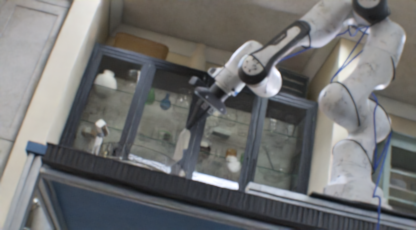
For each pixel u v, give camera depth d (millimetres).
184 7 3421
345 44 3227
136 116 3109
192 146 3094
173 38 3723
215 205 1181
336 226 1195
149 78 3236
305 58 3648
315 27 1571
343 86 1472
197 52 3532
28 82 2768
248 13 3354
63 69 2780
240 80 1660
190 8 3419
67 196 1425
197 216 1224
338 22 1586
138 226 1539
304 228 1208
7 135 2609
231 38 3616
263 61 1537
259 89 1596
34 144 1190
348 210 1263
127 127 3026
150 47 3382
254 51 1569
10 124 2645
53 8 2994
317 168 3041
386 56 1496
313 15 1590
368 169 1414
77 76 2998
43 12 2978
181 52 3745
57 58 2802
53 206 1426
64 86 2738
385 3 1493
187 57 3749
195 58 3501
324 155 2975
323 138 3082
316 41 1590
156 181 1171
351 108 1462
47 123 2630
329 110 1468
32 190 1153
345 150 1431
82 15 2952
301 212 1199
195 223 1402
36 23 2937
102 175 1156
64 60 2805
